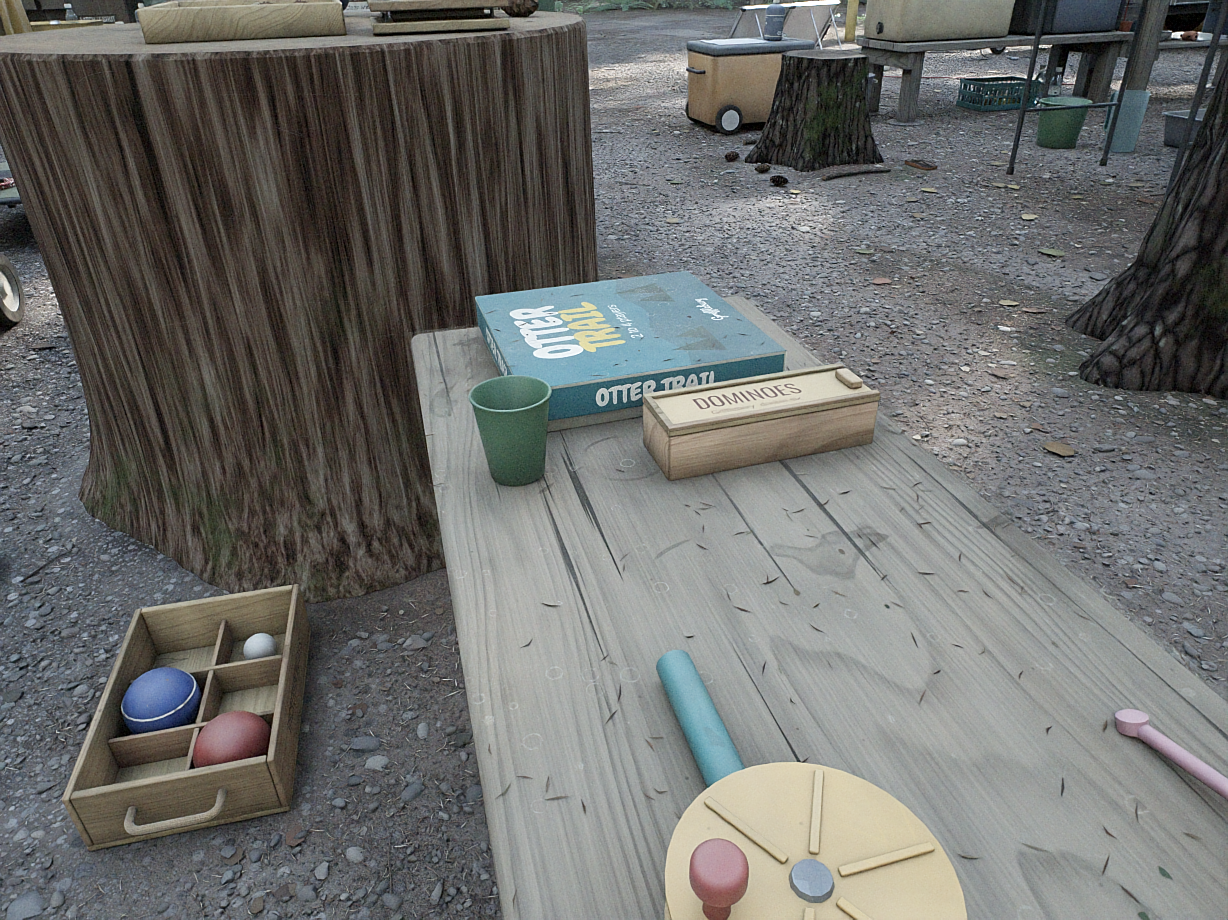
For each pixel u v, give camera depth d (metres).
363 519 1.274
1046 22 4.718
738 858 0.312
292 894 0.871
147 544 1.408
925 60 7.457
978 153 3.980
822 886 0.330
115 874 0.896
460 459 0.731
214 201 1.052
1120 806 0.421
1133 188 3.333
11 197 2.828
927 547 0.608
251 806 0.937
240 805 0.932
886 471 0.698
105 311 1.178
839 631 0.534
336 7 1.121
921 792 0.430
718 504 0.661
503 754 0.457
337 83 1.008
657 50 8.852
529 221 1.258
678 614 0.552
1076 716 0.471
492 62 1.112
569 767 0.449
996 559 0.594
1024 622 0.537
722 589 0.572
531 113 1.197
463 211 1.161
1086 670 0.501
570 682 0.502
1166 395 1.794
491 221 1.197
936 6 4.490
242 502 1.257
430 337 0.972
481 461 0.727
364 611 1.252
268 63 0.977
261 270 1.094
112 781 0.977
